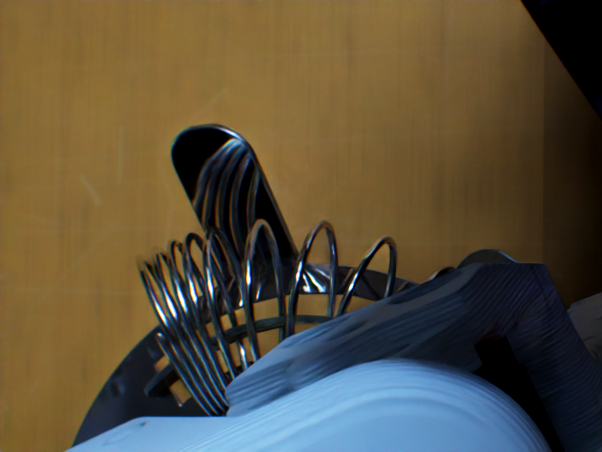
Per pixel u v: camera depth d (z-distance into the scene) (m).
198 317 0.179
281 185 0.218
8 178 0.228
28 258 0.227
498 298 0.111
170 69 0.222
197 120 0.221
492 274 0.112
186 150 0.194
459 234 0.211
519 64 0.210
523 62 0.210
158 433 0.104
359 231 0.215
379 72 0.215
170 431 0.103
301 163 0.217
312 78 0.217
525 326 0.121
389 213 0.214
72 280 0.225
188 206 0.221
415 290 0.116
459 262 0.211
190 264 0.182
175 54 0.222
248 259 0.178
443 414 0.093
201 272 0.220
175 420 0.107
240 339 0.201
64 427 0.225
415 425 0.093
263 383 0.111
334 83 0.216
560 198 0.208
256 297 0.202
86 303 0.224
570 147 0.208
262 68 0.219
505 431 0.094
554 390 0.124
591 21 0.119
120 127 0.224
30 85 0.227
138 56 0.223
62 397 0.225
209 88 0.220
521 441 0.094
